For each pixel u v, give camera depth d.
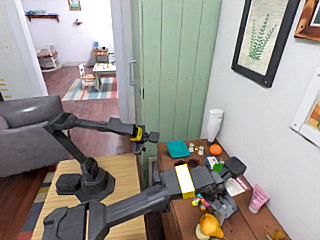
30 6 5.037
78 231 0.374
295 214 0.682
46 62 5.768
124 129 0.801
